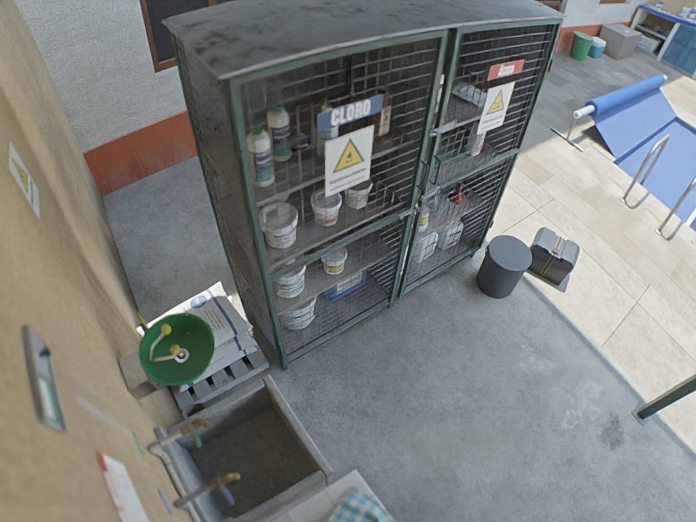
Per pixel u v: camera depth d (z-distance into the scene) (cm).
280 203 180.4
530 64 188.8
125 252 293.0
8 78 122.4
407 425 222.5
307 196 204.5
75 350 94.0
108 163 314.9
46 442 54.3
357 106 129.9
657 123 478.4
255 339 253.8
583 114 392.4
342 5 132.9
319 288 218.0
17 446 46.1
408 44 149.5
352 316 241.7
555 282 288.8
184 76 143.3
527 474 202.2
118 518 63.2
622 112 445.7
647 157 314.5
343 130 177.5
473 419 224.9
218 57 101.3
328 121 127.3
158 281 277.8
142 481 89.3
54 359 76.3
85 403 81.8
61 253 121.8
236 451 158.2
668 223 343.7
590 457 205.9
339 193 206.8
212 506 132.4
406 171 190.9
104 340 130.9
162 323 148.4
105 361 118.8
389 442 216.0
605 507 185.3
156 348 146.6
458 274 292.7
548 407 228.6
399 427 221.7
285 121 148.5
